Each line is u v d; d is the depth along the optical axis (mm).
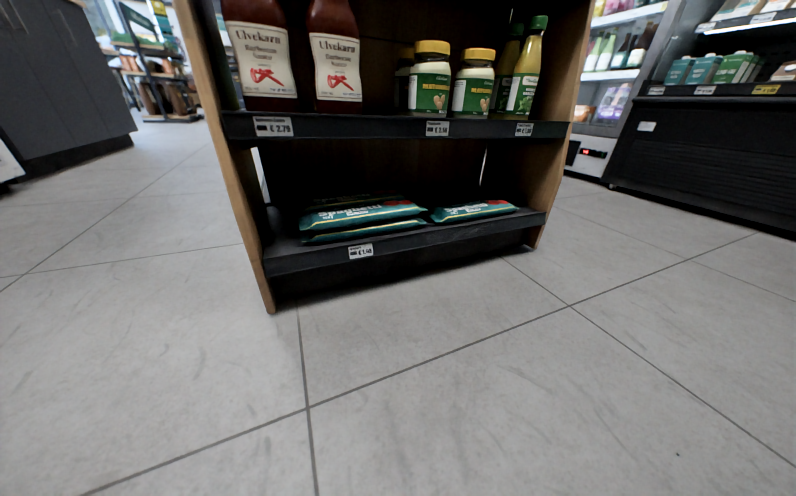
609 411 396
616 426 377
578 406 400
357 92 433
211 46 400
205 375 416
